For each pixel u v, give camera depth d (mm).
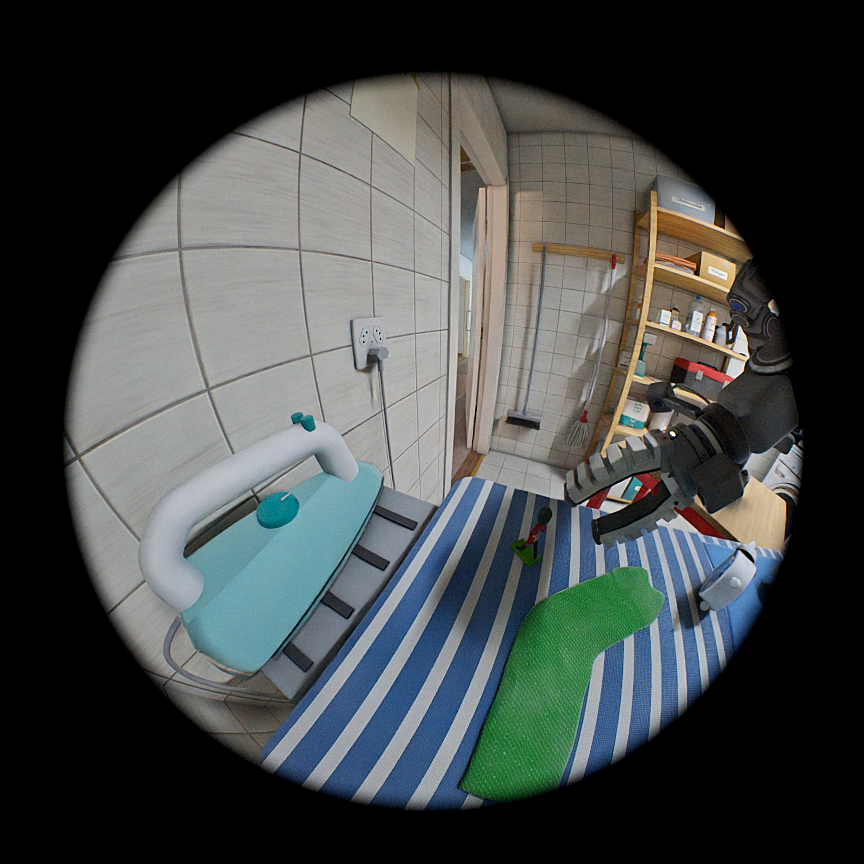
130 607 89
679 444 97
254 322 202
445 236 511
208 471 113
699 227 433
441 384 738
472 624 150
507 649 130
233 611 100
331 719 81
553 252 1069
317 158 158
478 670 118
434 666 122
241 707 183
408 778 52
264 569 131
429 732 80
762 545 147
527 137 680
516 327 1435
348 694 99
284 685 102
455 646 135
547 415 1627
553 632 133
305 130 118
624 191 648
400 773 55
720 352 728
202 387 169
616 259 907
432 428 756
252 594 116
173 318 121
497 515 252
